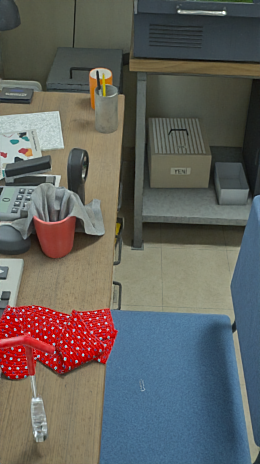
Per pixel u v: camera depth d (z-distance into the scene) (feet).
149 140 8.084
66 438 2.735
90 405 2.880
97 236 3.911
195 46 5.863
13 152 4.682
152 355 4.311
